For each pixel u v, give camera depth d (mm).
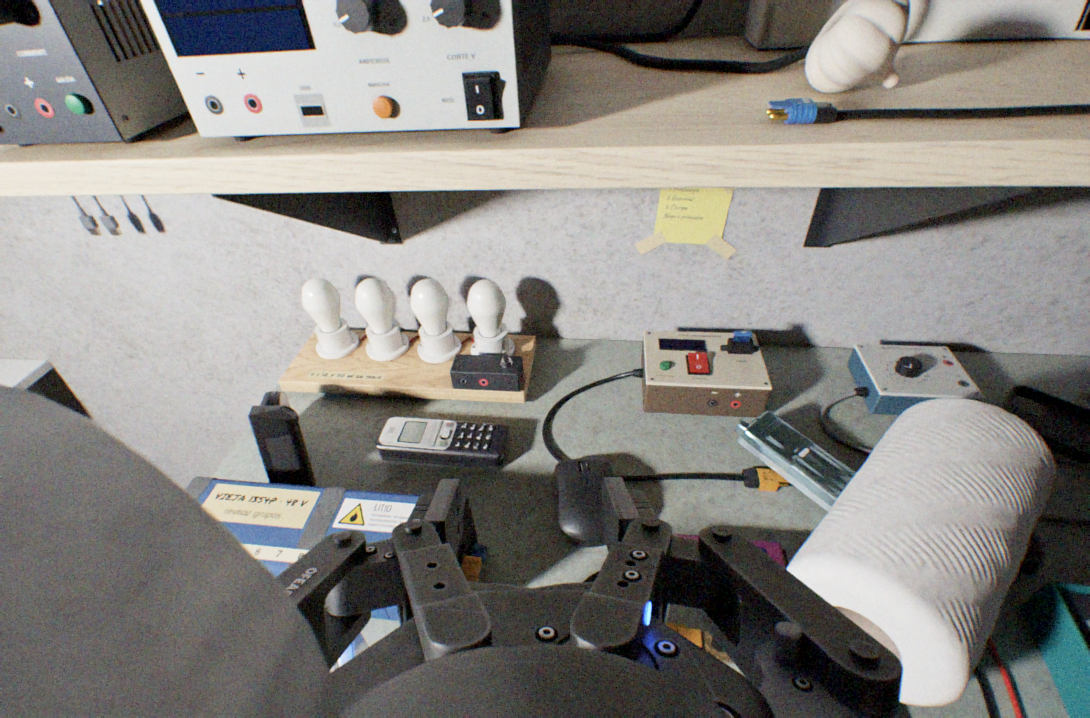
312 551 140
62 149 336
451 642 93
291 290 740
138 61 327
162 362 876
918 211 394
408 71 271
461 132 305
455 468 564
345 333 681
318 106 289
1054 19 378
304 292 635
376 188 300
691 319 680
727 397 570
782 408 598
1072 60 342
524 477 549
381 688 65
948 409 431
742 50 425
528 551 484
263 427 504
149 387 924
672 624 416
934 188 375
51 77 299
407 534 148
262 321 786
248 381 877
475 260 668
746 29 449
